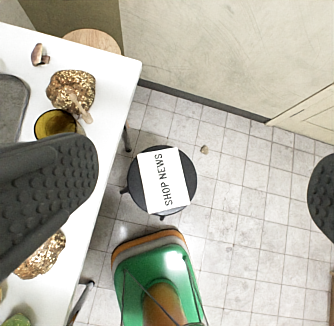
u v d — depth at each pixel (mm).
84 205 377
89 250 1017
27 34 429
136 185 687
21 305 326
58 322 330
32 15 855
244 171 1255
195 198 1167
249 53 804
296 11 596
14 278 333
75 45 442
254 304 1097
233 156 1263
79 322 942
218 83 1047
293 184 1296
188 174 726
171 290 729
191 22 727
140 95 1243
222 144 1268
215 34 754
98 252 1023
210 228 1146
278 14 619
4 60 408
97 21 817
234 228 1169
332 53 704
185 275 831
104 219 1061
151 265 817
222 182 1215
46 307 332
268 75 899
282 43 719
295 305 1134
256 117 1296
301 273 1181
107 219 1064
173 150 733
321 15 587
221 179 1218
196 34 775
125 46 931
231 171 1240
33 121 393
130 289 785
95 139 407
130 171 692
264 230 1197
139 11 729
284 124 1297
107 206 1077
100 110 421
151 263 819
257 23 668
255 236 1180
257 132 1330
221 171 1229
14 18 801
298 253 1204
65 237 360
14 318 298
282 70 848
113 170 1122
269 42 729
